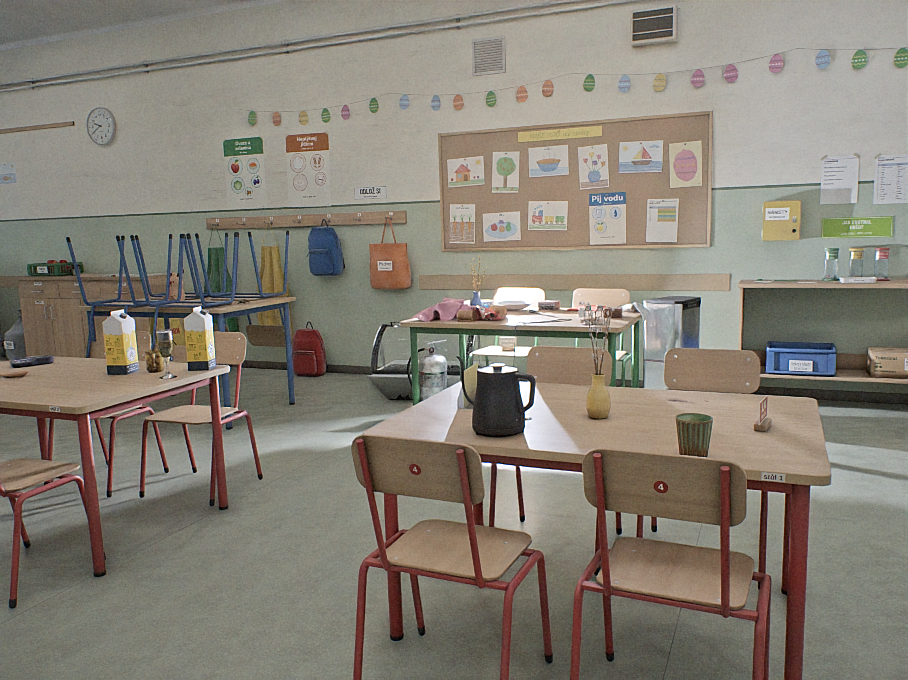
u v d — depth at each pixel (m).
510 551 1.933
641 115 5.171
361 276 6.223
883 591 2.436
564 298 5.580
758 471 1.714
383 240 6.093
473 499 1.707
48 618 2.424
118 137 7.009
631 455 1.577
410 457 1.732
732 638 2.190
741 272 5.074
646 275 5.316
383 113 5.923
